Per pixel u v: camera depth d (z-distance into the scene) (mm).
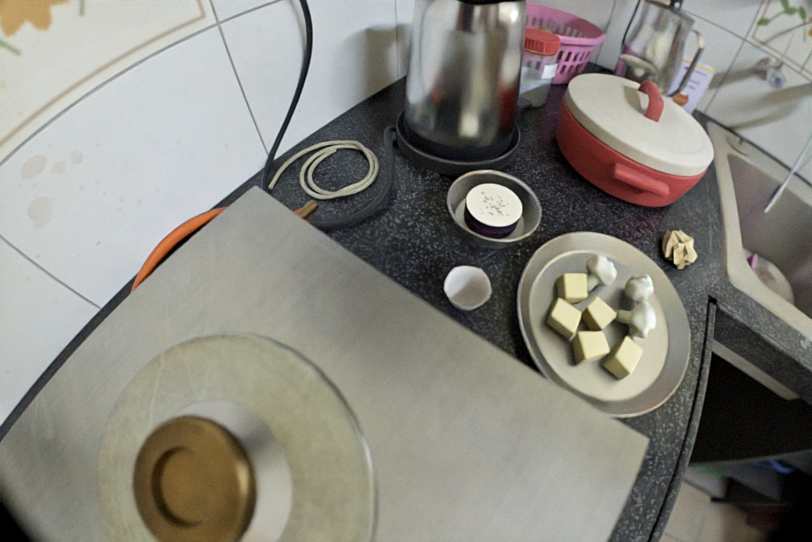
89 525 94
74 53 156
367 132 444
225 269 212
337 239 327
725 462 422
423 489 129
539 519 114
